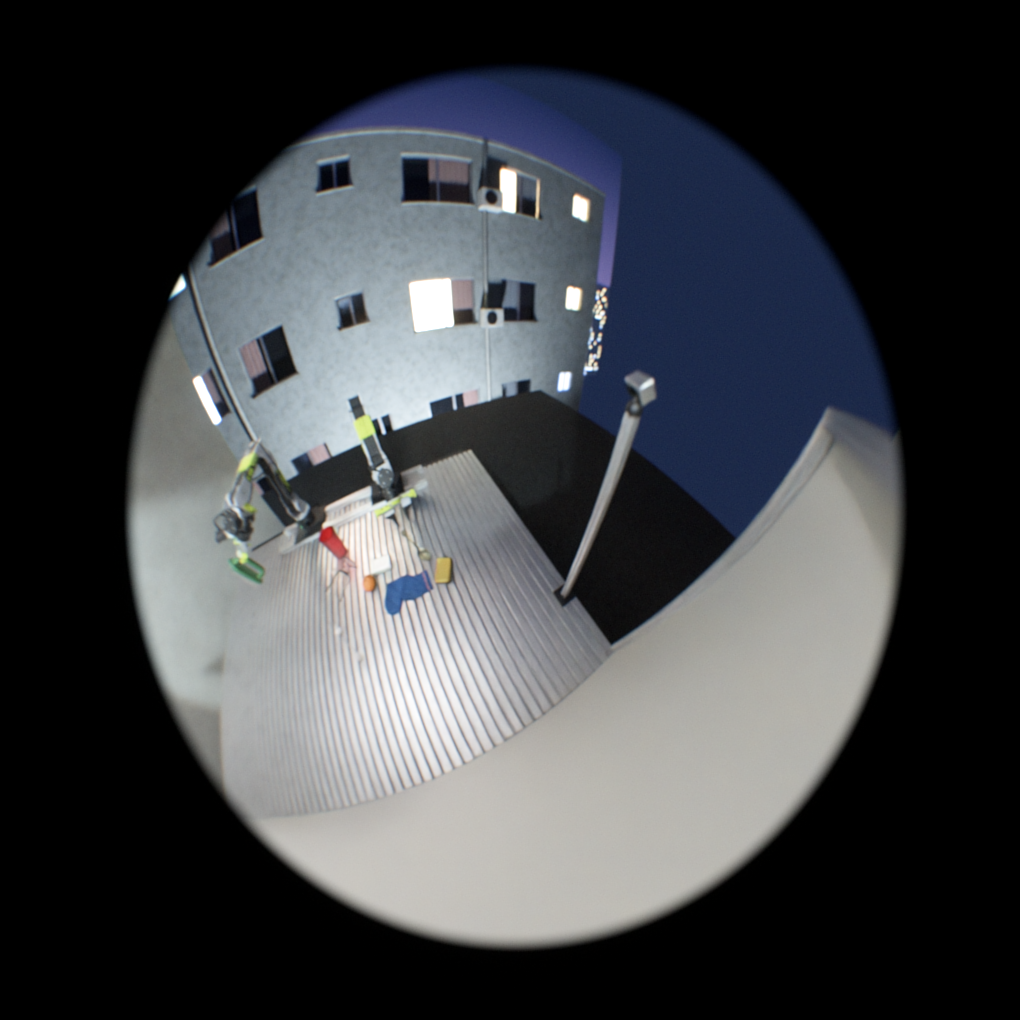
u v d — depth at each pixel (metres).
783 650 0.052
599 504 0.413
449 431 2.998
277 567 0.682
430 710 0.468
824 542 0.056
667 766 0.064
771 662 0.055
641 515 2.001
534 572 0.771
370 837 0.091
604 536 1.830
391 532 0.866
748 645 0.085
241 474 0.399
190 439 0.473
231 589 0.716
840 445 0.060
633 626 1.305
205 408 0.599
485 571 0.769
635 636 0.462
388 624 0.612
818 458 0.091
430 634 0.609
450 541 0.850
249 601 0.534
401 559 0.782
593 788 0.088
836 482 0.058
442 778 0.311
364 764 0.321
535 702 0.493
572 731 0.225
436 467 1.168
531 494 2.158
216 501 0.722
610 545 1.767
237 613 0.477
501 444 2.760
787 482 0.129
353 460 2.570
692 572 1.553
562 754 0.174
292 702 0.363
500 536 0.874
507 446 2.730
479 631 0.628
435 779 0.323
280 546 0.753
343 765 0.299
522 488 2.213
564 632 0.629
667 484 2.352
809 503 0.091
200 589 0.450
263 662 0.404
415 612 0.651
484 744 0.414
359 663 0.516
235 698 0.267
